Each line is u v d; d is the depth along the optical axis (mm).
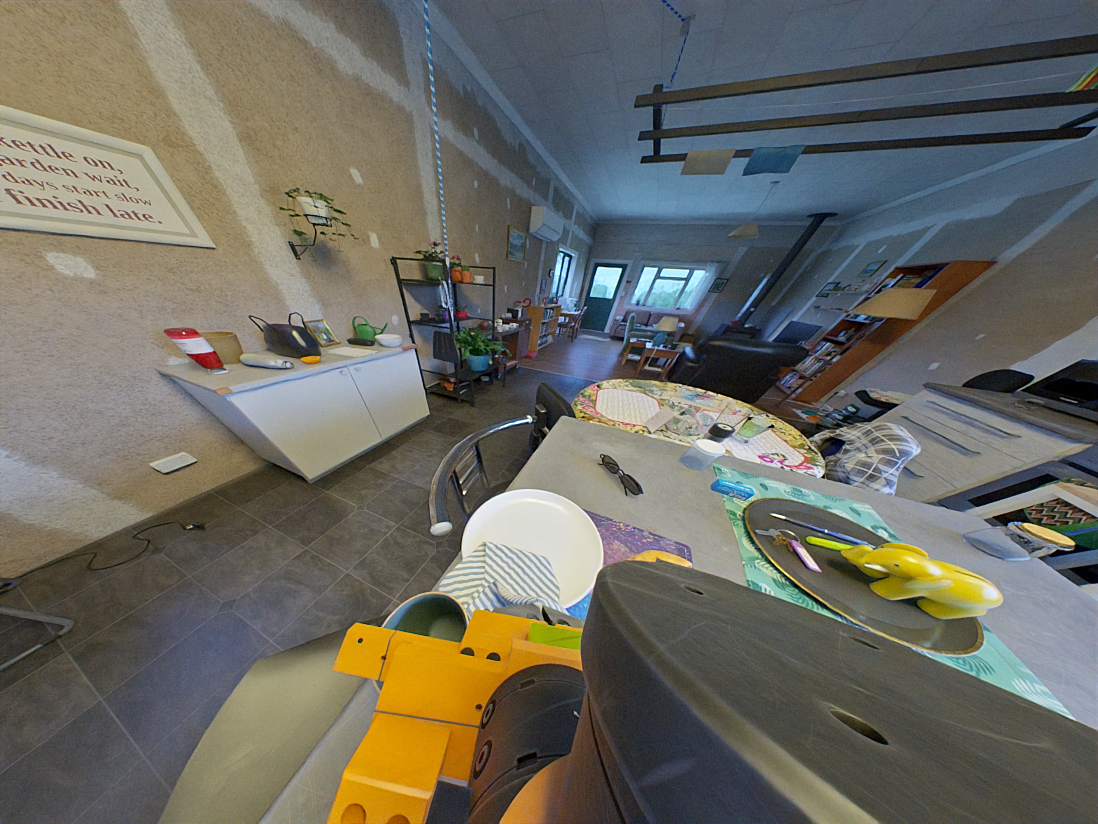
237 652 785
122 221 827
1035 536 400
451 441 1856
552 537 396
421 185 1667
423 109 1494
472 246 2315
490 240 2504
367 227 1482
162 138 834
